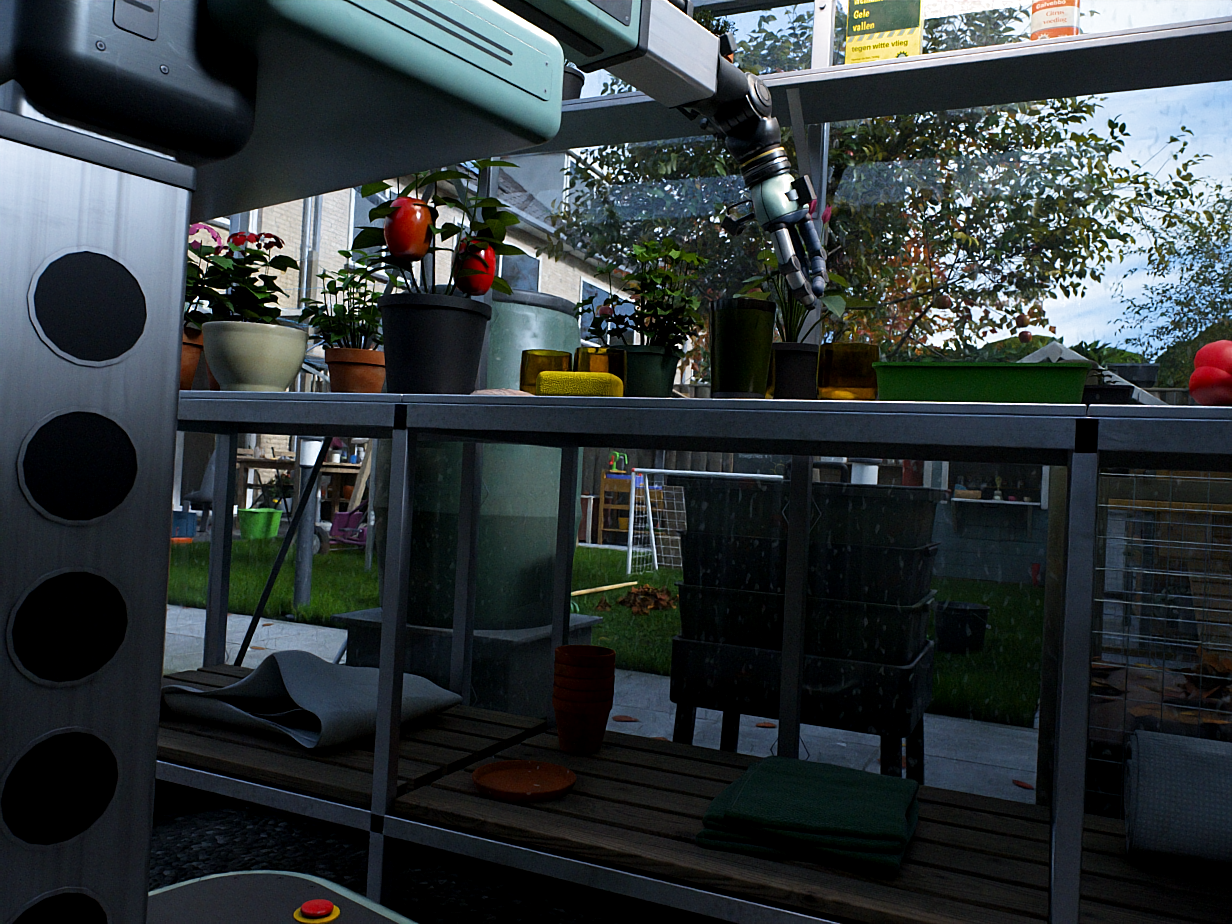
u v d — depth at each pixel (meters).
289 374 1.540
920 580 1.906
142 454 0.612
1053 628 1.544
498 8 0.730
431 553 2.076
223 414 1.435
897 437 1.032
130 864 0.613
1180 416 0.924
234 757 1.441
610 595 5.980
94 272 0.585
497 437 1.506
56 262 0.568
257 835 1.929
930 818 1.336
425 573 2.085
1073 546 0.957
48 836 0.574
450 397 1.269
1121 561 7.579
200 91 0.614
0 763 0.553
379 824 1.289
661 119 1.637
